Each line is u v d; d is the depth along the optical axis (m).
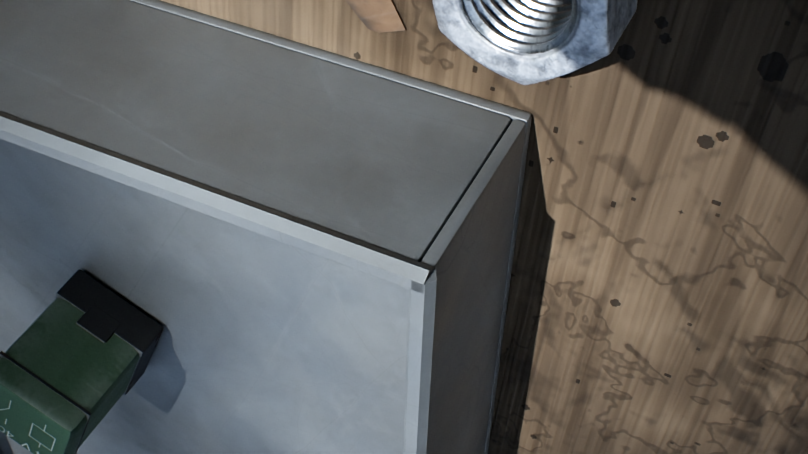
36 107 0.209
